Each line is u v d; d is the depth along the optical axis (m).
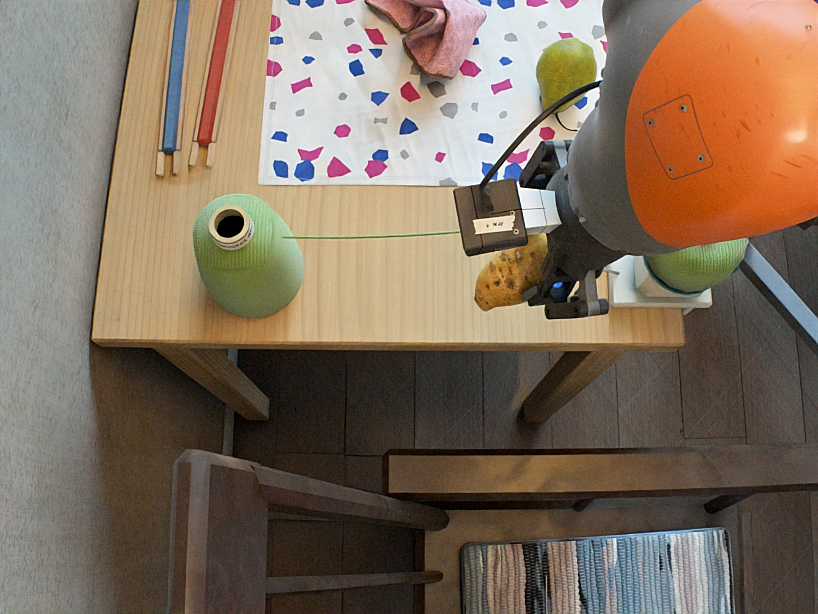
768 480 0.889
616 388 1.587
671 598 1.036
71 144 0.789
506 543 1.061
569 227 0.537
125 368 0.963
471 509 1.097
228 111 0.920
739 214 0.371
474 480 0.887
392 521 0.835
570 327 0.854
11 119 0.656
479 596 1.036
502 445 1.553
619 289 0.854
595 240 0.527
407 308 0.858
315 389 1.578
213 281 0.763
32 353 0.708
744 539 1.504
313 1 0.962
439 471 0.890
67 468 0.782
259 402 1.460
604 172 0.445
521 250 0.676
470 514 1.095
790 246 1.674
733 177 0.353
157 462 1.087
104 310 0.853
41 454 0.723
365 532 1.505
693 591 1.038
